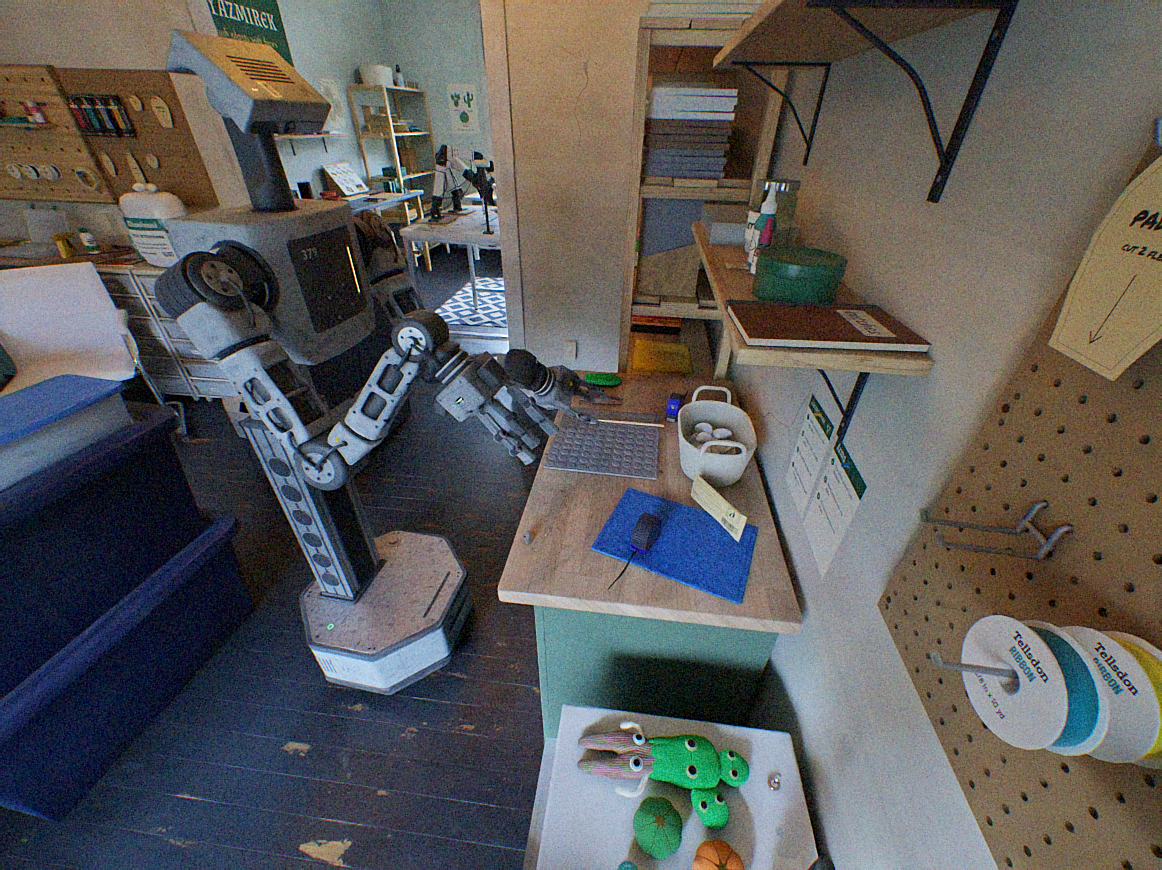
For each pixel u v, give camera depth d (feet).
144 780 4.241
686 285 4.916
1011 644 0.888
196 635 4.940
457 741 4.562
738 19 3.556
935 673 1.483
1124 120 1.109
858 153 2.533
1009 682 0.910
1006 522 1.258
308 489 4.006
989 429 1.344
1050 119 1.318
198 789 4.194
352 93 15.949
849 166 2.634
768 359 1.792
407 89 17.183
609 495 3.396
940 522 1.209
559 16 6.692
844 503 2.352
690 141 4.165
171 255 8.136
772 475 3.558
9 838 3.885
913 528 1.783
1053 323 1.165
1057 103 1.299
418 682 5.030
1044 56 1.357
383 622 4.658
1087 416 1.059
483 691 4.966
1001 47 1.531
